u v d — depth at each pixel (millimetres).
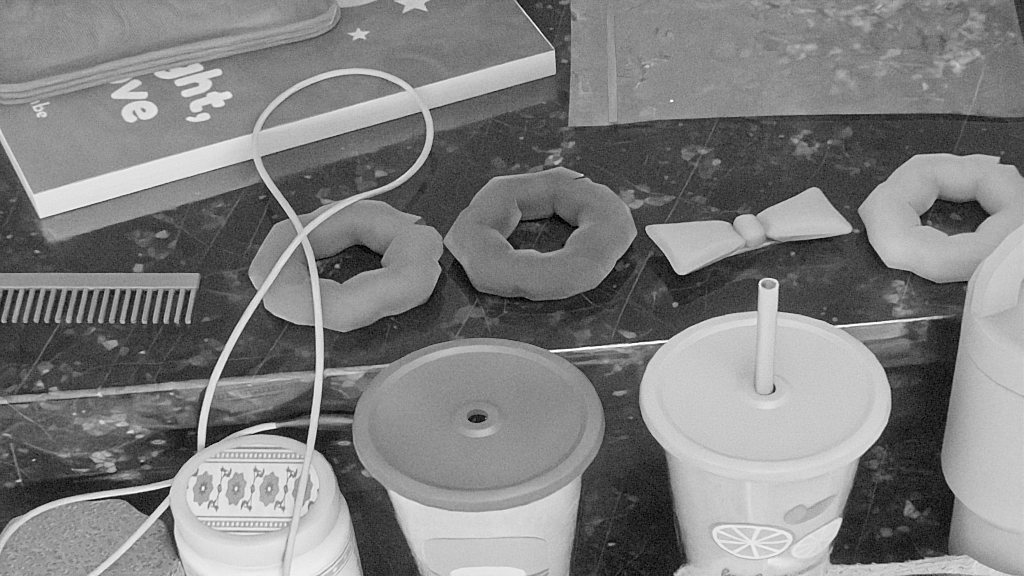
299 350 1150
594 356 1147
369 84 1253
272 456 1152
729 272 1174
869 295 1160
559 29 1308
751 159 1230
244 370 1143
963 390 1093
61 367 1149
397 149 1246
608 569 1234
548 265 1150
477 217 1174
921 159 1191
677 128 1249
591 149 1240
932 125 1242
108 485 1251
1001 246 1023
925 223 1193
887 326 1148
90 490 1253
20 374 1147
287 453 1153
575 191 1185
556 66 1287
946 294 1158
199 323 1165
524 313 1161
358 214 1181
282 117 1237
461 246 1167
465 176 1230
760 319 1048
